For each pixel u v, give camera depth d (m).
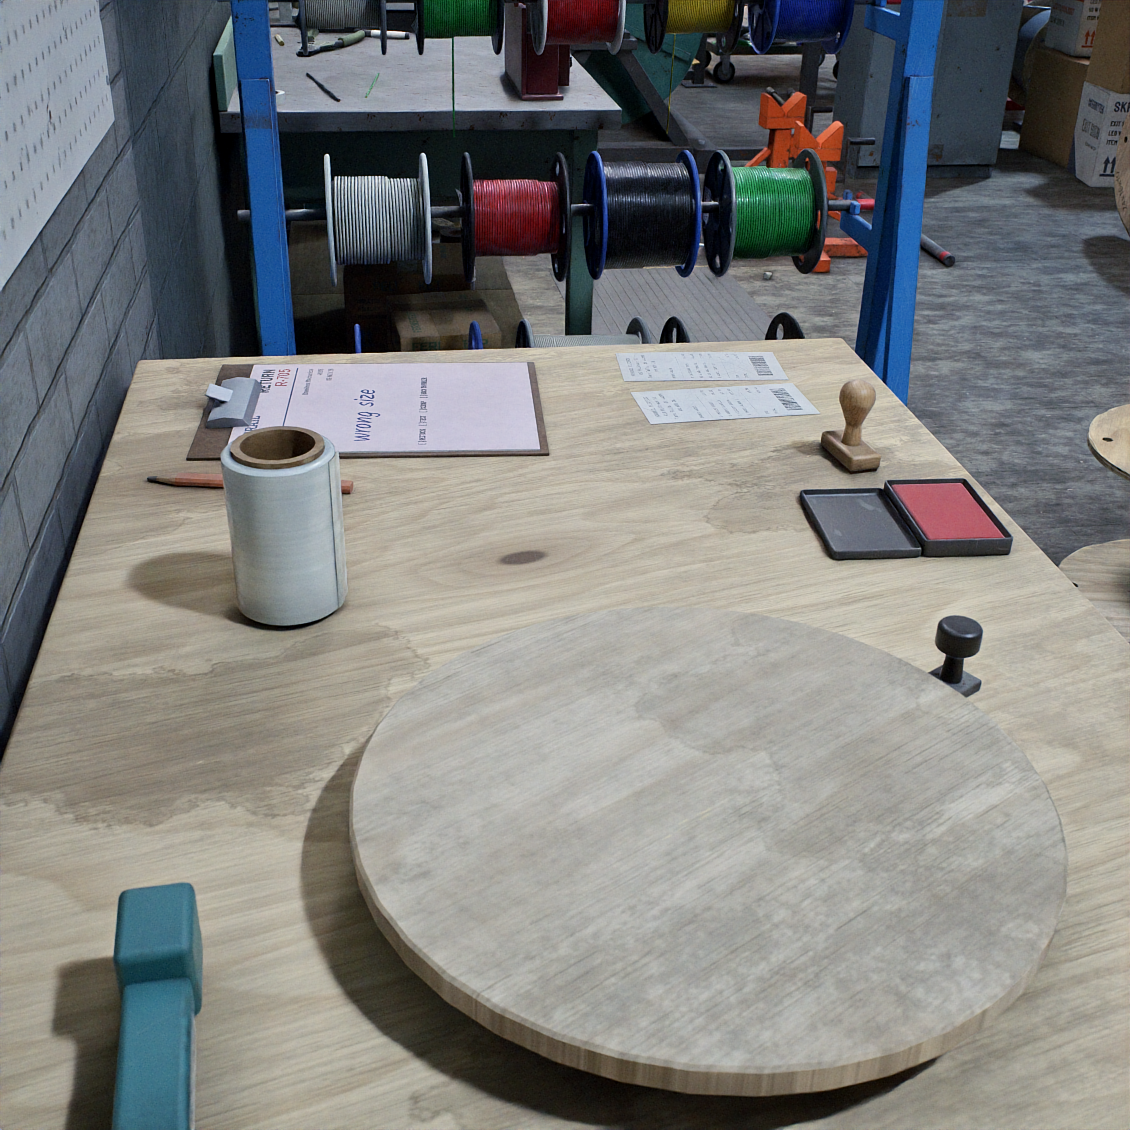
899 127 2.126
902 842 0.700
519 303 4.257
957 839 0.703
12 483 0.965
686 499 1.150
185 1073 0.569
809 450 1.244
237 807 0.788
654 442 1.252
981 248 4.904
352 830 0.700
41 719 0.859
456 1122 0.604
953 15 5.487
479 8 2.105
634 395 1.348
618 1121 0.606
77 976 0.674
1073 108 5.943
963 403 3.616
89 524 1.089
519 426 1.266
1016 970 0.624
